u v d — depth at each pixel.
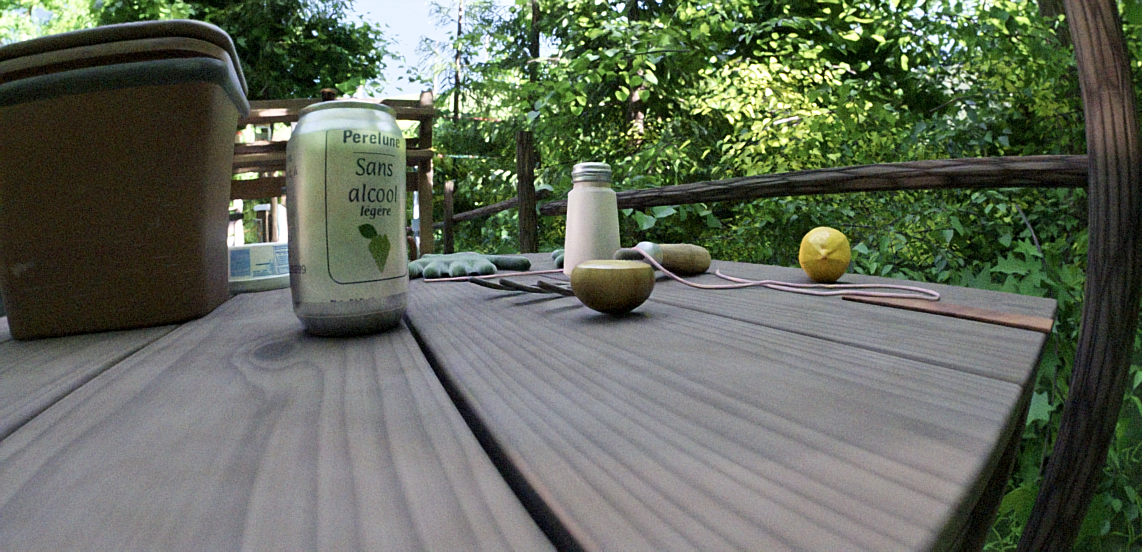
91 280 0.174
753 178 0.683
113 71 0.137
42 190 0.141
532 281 0.421
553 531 0.076
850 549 0.055
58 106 0.138
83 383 0.108
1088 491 0.216
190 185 0.217
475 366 0.160
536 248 1.434
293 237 0.187
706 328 0.215
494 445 0.106
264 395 0.120
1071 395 0.253
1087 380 0.231
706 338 0.196
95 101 0.155
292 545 0.056
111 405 0.092
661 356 0.170
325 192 0.181
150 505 0.055
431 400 0.126
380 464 0.087
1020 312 0.216
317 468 0.082
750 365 0.154
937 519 0.057
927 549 0.052
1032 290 0.821
